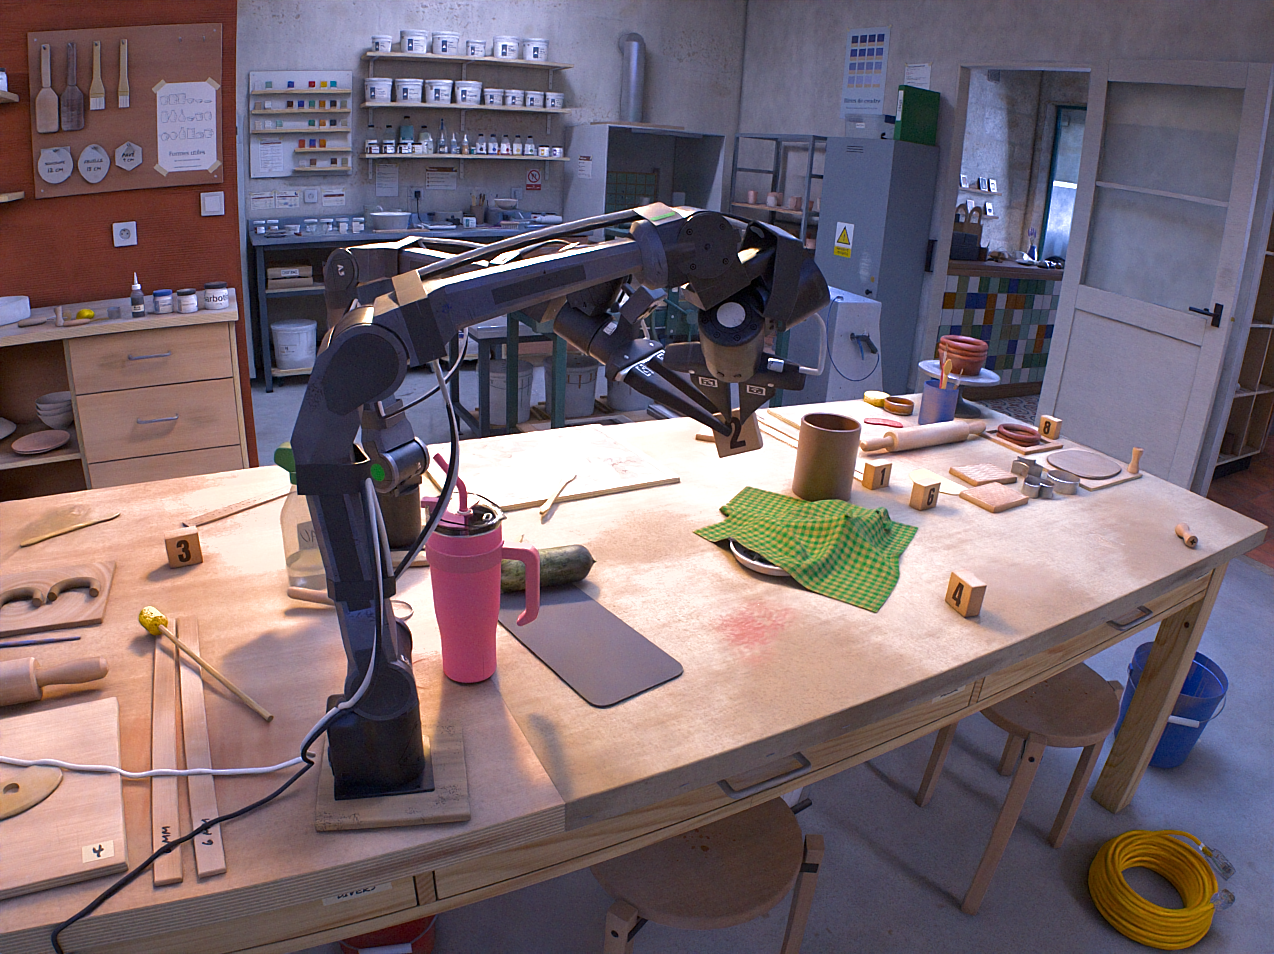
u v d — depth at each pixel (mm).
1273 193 2772
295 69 4428
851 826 1724
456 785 735
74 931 539
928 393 1894
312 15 4342
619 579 1148
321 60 4479
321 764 743
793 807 1607
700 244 612
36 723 728
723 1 5533
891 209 4320
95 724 744
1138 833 1568
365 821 680
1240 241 2783
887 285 4505
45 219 2242
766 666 967
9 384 2353
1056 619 1094
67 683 791
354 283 1028
